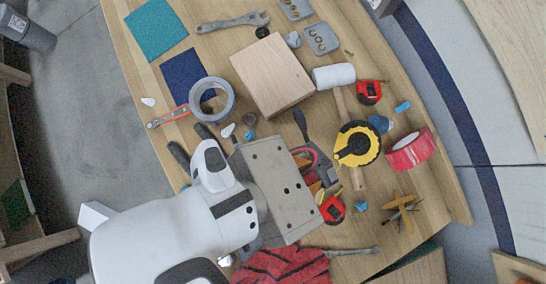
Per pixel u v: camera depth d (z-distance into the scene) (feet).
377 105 2.062
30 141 4.958
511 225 1.344
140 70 2.065
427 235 2.002
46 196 4.887
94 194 4.908
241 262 1.981
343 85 1.969
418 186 2.026
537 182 1.022
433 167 1.972
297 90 1.913
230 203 0.831
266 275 1.858
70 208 4.881
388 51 1.821
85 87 5.042
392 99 2.066
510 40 0.822
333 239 1.997
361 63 2.081
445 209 2.016
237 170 1.079
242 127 2.042
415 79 1.795
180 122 2.041
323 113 2.054
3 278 2.278
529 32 0.701
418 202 1.964
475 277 2.020
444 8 1.167
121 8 2.102
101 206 4.765
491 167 1.391
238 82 2.063
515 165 1.188
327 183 1.284
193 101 1.893
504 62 0.917
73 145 4.964
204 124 2.041
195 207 0.789
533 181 1.052
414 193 2.022
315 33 2.074
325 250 1.992
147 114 2.043
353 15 1.962
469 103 1.365
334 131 2.046
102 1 2.108
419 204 2.017
